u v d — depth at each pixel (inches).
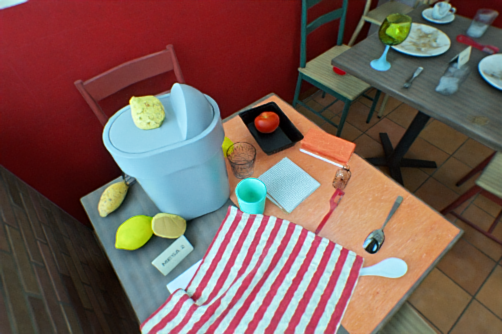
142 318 23.25
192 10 42.84
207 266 25.48
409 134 57.19
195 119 19.06
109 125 20.58
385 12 68.61
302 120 36.68
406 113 78.35
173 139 19.46
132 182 29.57
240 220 28.13
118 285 52.25
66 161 45.38
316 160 32.58
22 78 34.27
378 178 30.75
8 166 39.92
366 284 24.18
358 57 45.00
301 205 29.07
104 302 41.04
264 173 31.28
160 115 19.92
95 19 35.28
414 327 31.75
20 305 24.03
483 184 42.87
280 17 55.68
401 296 23.50
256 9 50.58
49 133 40.70
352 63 44.06
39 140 40.41
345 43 78.03
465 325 47.04
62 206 50.65
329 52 66.18
